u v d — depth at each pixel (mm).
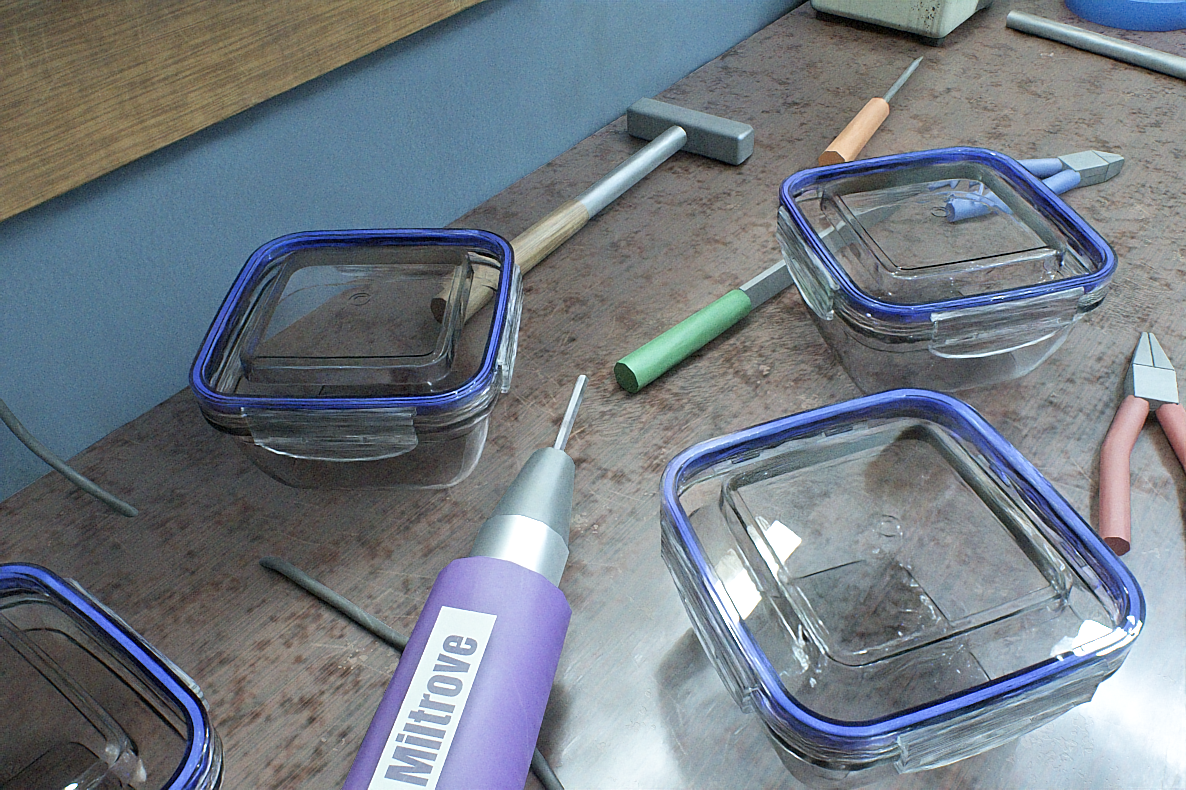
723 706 431
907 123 815
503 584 401
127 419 601
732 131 762
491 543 429
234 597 485
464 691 361
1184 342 597
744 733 421
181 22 513
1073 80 861
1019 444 540
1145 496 509
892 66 896
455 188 745
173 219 572
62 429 570
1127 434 523
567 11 764
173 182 563
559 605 412
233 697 444
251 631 470
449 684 363
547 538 434
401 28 625
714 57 953
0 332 520
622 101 866
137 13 493
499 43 721
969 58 902
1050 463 529
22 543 517
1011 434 546
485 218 734
